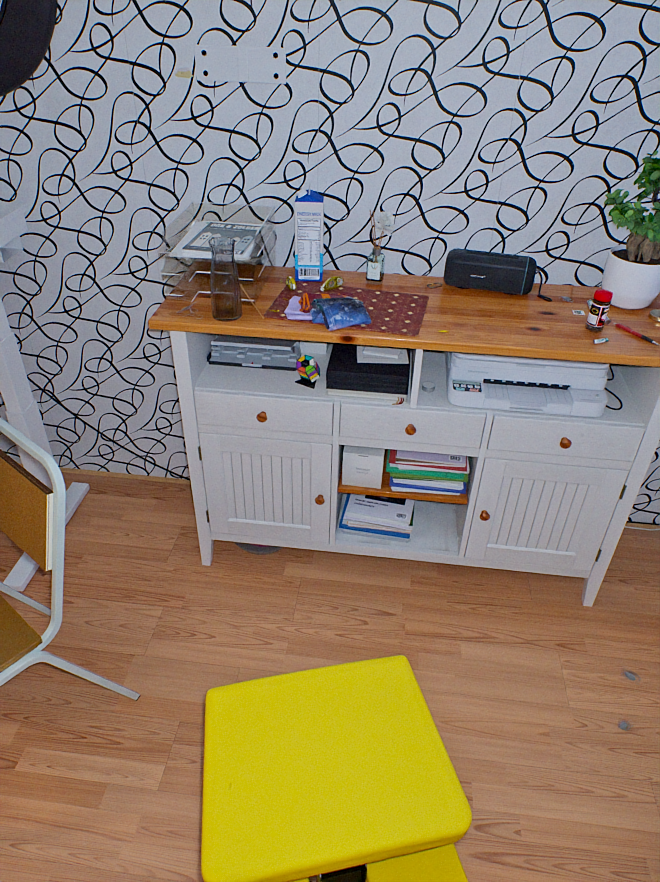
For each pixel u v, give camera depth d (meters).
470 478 1.989
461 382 1.810
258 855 1.026
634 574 2.292
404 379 1.786
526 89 1.693
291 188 1.916
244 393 1.844
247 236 1.807
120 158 1.926
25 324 2.312
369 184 1.883
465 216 1.903
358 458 1.972
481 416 1.777
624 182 1.796
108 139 1.898
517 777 1.704
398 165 1.842
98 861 1.525
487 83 1.696
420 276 1.984
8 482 1.485
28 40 1.729
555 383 1.790
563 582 2.256
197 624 2.081
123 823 1.594
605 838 1.588
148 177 1.949
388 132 1.795
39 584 2.202
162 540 2.382
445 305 1.815
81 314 2.259
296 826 1.055
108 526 2.436
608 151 1.755
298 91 1.761
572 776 1.709
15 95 1.857
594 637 2.070
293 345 2.031
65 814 1.608
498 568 2.121
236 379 1.902
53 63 1.795
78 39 1.752
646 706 1.878
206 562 2.275
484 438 1.823
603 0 1.563
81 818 1.601
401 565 2.305
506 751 1.761
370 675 1.252
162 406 2.454
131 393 2.435
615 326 1.727
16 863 1.519
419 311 1.768
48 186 2.003
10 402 2.059
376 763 1.133
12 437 1.452
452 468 1.943
